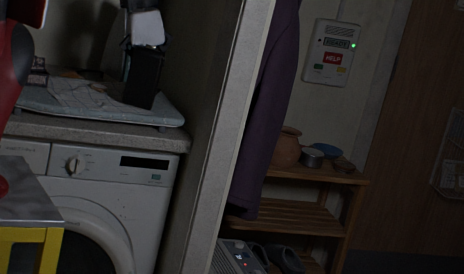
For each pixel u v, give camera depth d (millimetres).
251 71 2729
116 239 2865
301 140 3714
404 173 3911
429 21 3699
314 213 3690
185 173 2973
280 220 3551
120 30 3171
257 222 3493
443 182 3879
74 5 3268
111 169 2918
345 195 3843
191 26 3062
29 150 2819
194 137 2898
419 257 4082
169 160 2965
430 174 3951
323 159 3612
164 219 3036
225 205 3084
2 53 2206
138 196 2981
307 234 3519
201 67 2941
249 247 3628
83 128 2801
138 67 2860
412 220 4005
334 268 3622
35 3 2137
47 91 2863
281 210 3643
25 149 2815
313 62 3565
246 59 2711
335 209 3868
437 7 3688
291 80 2978
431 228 4049
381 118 3787
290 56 2927
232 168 2838
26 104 2753
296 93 3637
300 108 3664
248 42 2695
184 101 3049
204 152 2809
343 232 3582
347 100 3713
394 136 3834
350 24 3564
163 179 2982
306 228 3537
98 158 2893
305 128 3701
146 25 2878
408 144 3867
